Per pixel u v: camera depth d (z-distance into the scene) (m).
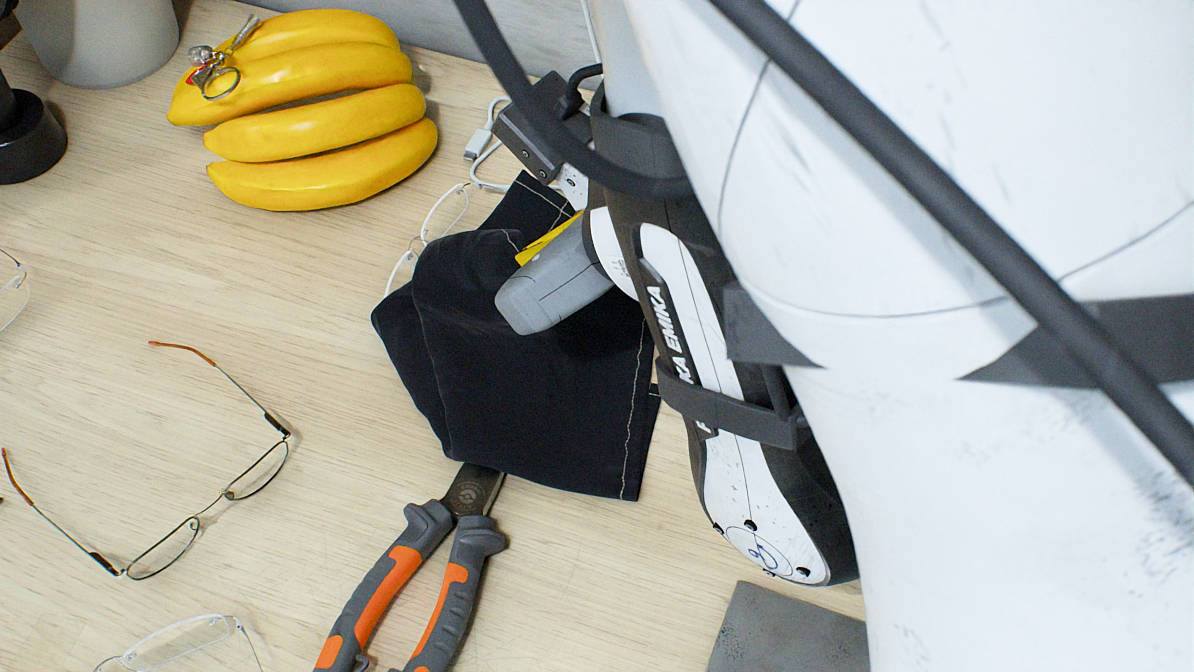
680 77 0.218
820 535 0.519
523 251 0.793
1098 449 0.231
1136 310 0.211
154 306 0.862
